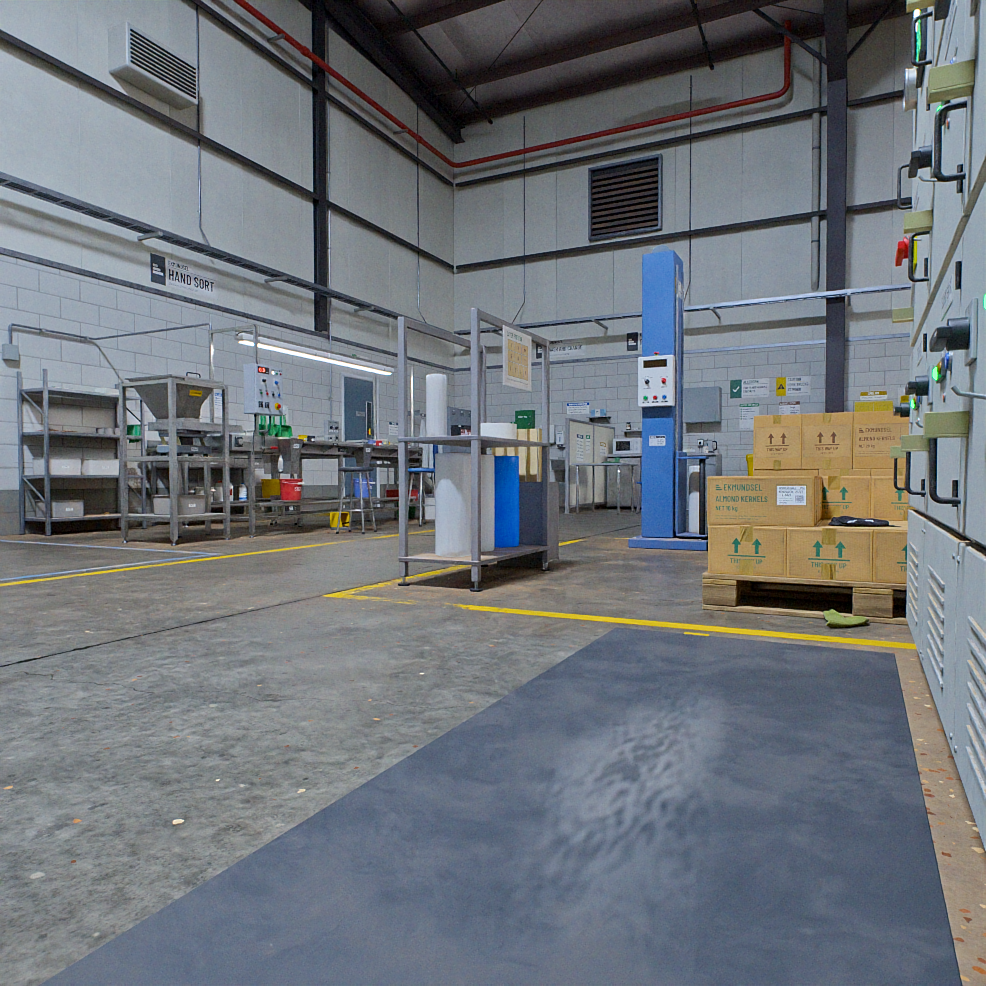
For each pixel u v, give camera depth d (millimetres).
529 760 1340
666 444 5422
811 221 11143
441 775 1273
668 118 11828
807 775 1270
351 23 10829
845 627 2541
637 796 1188
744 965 776
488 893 912
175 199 8344
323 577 3847
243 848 1033
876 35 10777
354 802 1168
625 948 805
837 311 10668
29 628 2552
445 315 13803
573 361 13011
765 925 845
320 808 1157
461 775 1273
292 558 4760
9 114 6711
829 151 10410
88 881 949
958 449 1074
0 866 986
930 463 1055
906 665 2027
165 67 7838
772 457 4693
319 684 1852
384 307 12031
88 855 1014
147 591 3383
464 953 797
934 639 1324
